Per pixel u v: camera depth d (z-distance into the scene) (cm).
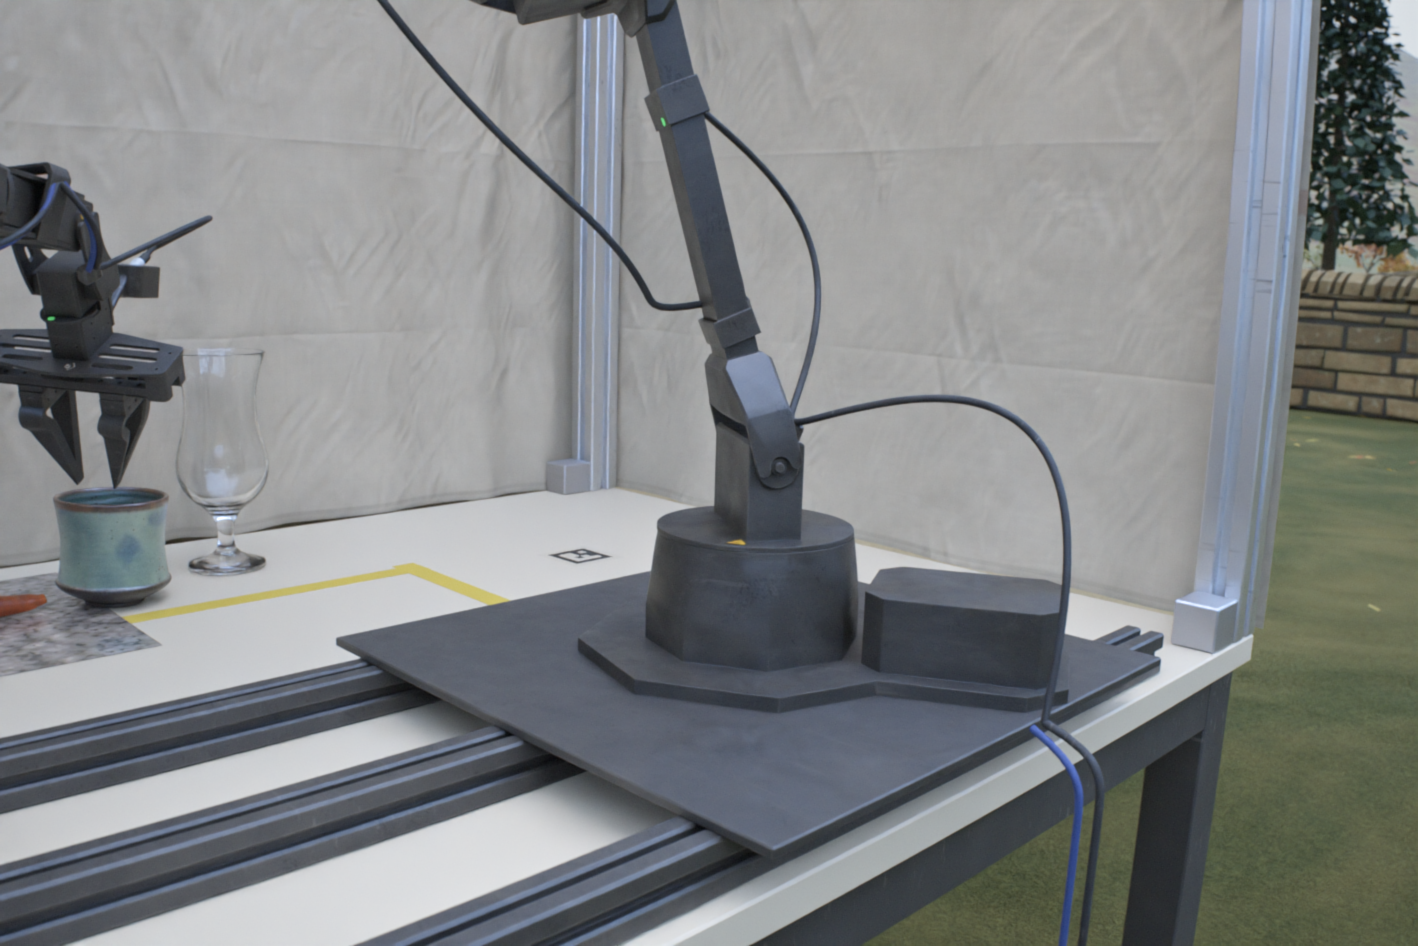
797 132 124.3
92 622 89.1
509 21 134.1
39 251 82.9
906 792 57.9
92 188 105.2
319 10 117.7
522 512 133.9
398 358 130.4
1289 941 182.3
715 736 63.1
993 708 68.0
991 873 204.8
